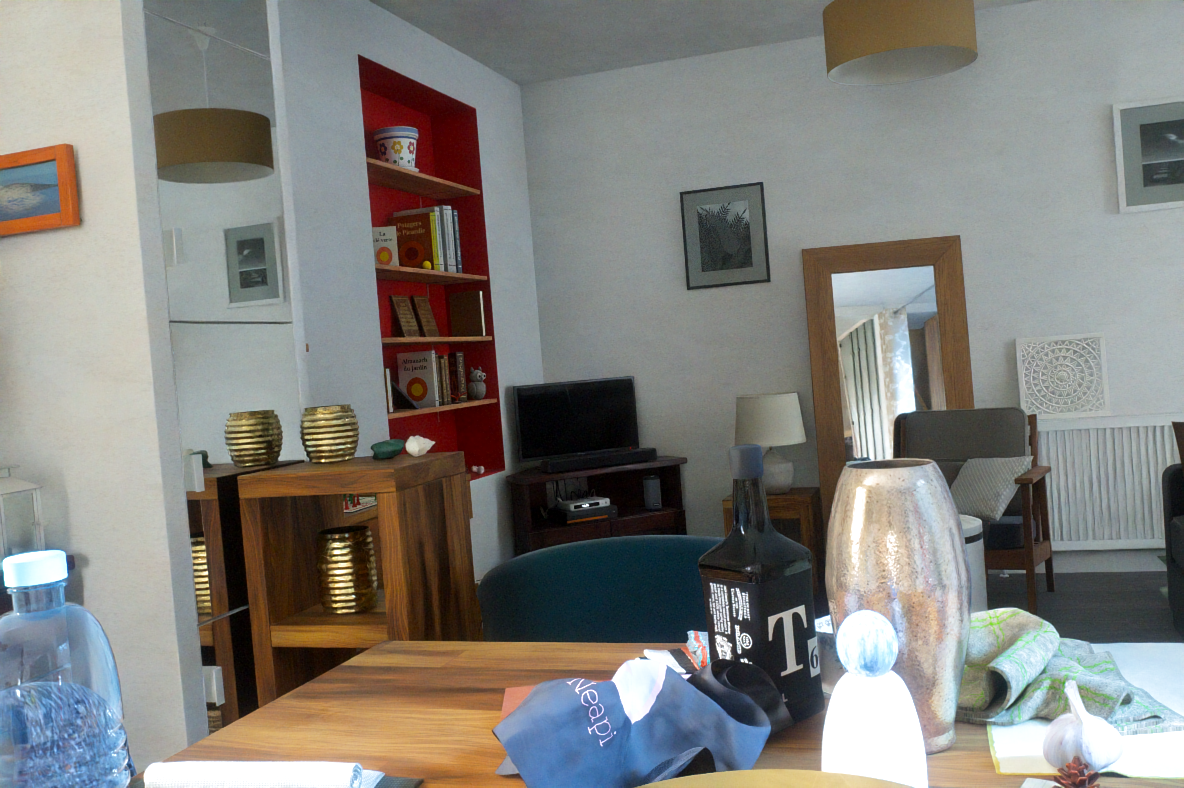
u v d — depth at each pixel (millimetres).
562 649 1385
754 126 5198
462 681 1277
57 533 2075
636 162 5390
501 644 1433
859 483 940
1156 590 4407
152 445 1992
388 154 4437
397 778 975
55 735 1057
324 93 3780
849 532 937
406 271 4299
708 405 5344
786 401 4897
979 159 4889
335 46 3869
